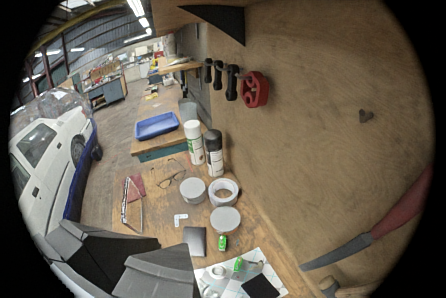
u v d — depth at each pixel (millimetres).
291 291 222
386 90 71
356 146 131
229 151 614
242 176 550
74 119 1560
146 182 604
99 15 3551
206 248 387
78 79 5109
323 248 193
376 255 69
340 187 165
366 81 94
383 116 84
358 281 78
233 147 560
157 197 545
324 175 197
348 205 147
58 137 1066
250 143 426
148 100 1416
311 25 130
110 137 2529
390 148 79
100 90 3636
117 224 414
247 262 339
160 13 215
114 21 4506
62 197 873
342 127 150
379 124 91
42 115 2390
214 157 562
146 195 547
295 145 255
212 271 264
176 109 1173
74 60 4321
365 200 116
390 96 68
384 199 84
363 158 122
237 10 237
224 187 581
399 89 54
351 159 142
